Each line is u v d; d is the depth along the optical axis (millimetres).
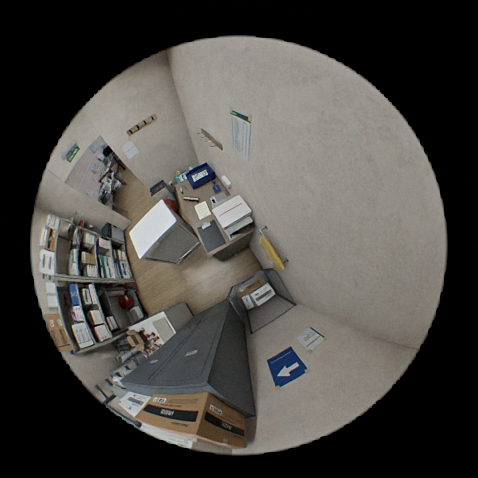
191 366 364
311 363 385
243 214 1036
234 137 573
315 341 531
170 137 1280
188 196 1404
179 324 1350
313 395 176
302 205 474
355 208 242
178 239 1523
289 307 1229
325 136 190
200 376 281
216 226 1310
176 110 882
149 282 2011
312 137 228
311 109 152
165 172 1868
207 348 515
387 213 141
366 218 217
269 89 172
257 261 2111
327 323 610
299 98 144
